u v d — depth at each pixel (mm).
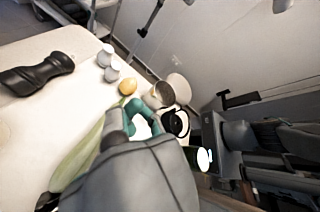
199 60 1080
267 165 477
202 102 1565
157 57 1217
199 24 847
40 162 190
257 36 788
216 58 1009
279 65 884
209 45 941
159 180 51
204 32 878
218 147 421
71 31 307
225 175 381
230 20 768
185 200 53
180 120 396
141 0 850
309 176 1519
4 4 731
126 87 306
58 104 233
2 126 166
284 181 376
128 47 1242
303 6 618
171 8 827
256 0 658
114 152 51
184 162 65
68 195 52
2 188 159
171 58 1155
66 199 51
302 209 2794
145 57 1273
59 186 166
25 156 182
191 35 927
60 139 217
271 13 678
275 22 703
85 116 258
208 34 880
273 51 825
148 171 51
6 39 680
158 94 410
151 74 1322
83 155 196
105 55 291
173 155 63
